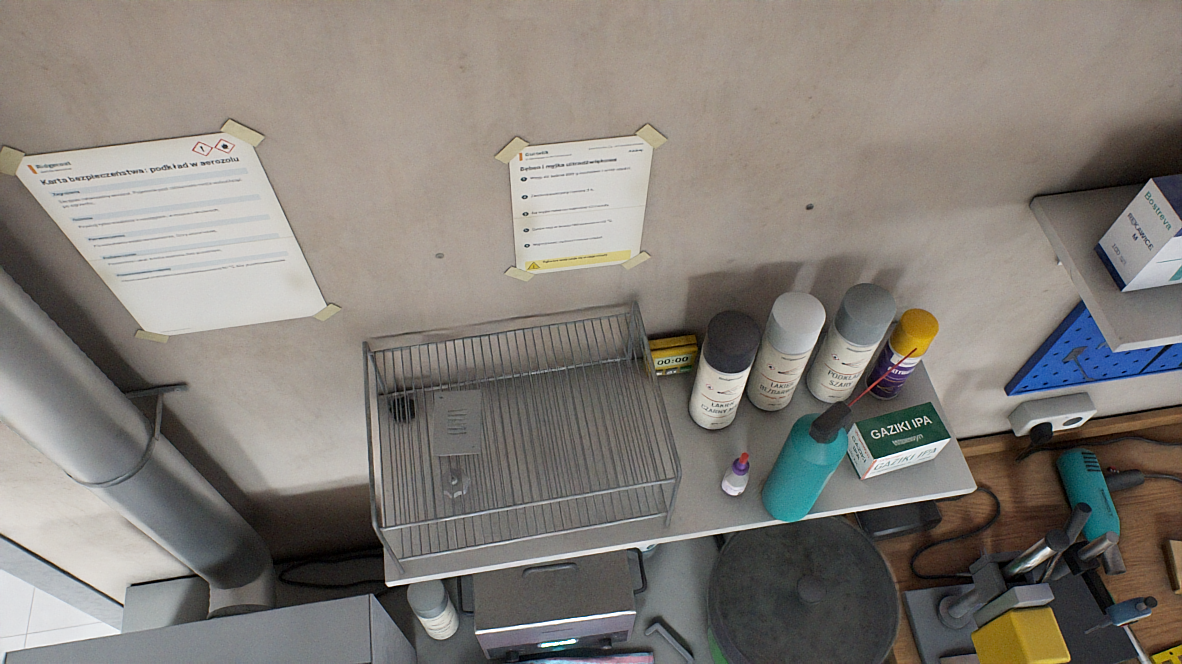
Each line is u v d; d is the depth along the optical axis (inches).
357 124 30.83
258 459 51.44
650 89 31.71
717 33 30.03
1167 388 66.21
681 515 43.43
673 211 37.98
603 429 45.98
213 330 39.83
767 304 45.96
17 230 32.47
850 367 43.49
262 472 52.98
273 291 38.03
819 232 41.14
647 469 43.12
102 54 26.76
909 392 47.23
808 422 37.42
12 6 24.95
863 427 43.25
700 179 36.45
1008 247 45.08
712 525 43.16
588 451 45.30
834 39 31.13
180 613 63.89
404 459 43.36
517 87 30.60
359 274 38.10
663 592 64.84
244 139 30.47
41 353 33.15
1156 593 63.31
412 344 43.59
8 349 31.67
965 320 51.23
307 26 27.12
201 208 33.01
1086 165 40.10
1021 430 64.18
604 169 34.87
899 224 41.67
